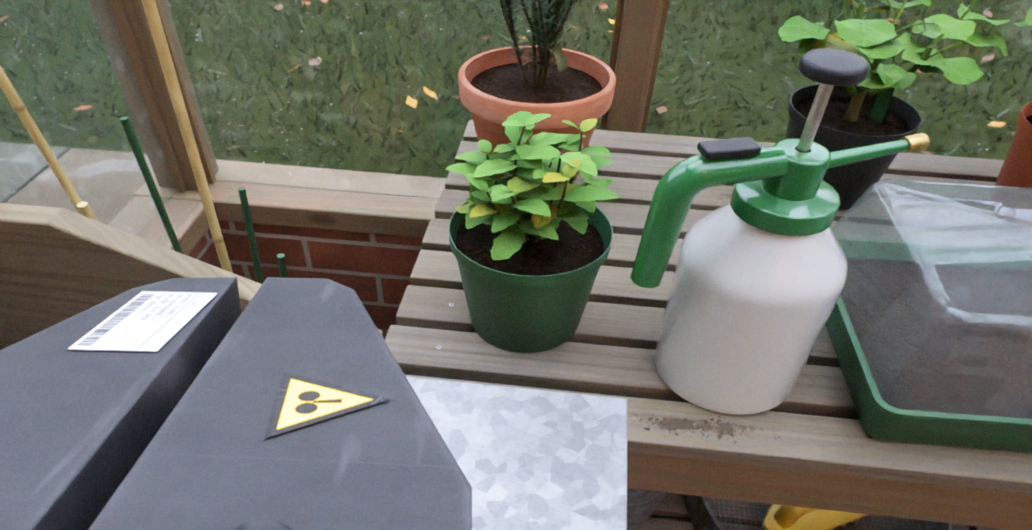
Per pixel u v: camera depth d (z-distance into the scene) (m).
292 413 0.086
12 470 0.075
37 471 0.075
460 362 0.629
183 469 0.076
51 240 0.433
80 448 0.079
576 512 0.433
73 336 0.104
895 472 0.558
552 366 0.628
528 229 0.552
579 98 0.758
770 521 1.034
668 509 1.087
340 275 1.243
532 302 0.579
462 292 0.701
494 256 0.559
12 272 0.458
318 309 0.114
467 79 0.780
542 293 0.571
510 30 0.739
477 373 0.625
